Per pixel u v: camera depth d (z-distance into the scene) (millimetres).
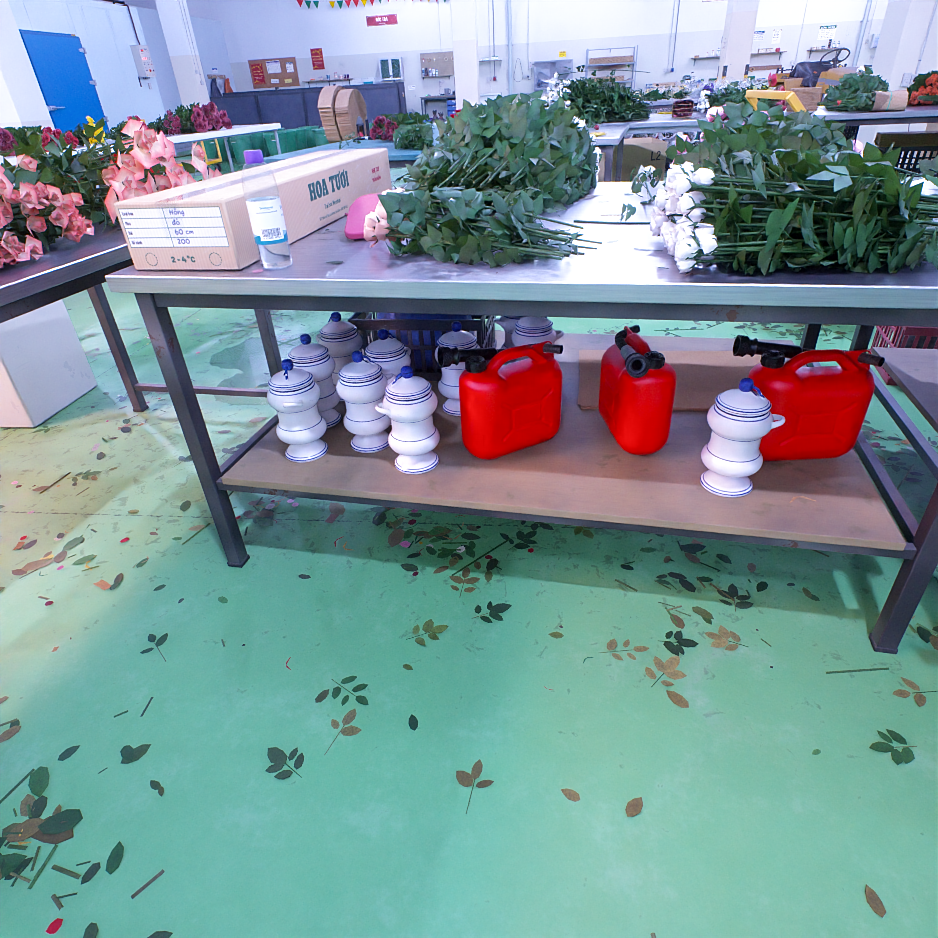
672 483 1381
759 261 971
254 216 1140
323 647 1414
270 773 1158
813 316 999
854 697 1232
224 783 1145
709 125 1650
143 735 1241
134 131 1576
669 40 16694
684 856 999
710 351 1998
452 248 1152
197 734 1237
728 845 1009
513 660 1355
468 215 1158
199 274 1197
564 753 1162
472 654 1375
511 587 1551
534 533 1728
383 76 17644
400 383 1377
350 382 1464
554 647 1380
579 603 1491
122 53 12380
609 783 1108
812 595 1472
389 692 1300
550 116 1765
